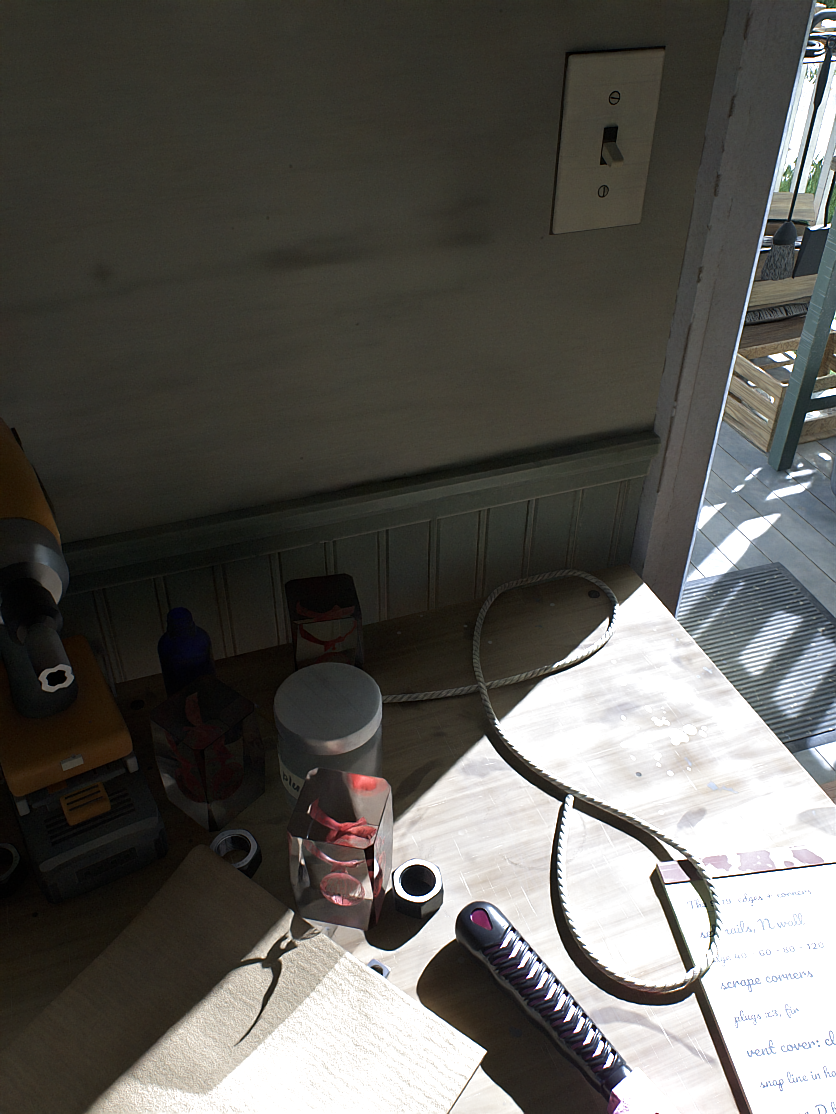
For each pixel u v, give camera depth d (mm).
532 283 706
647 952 574
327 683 624
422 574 831
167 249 601
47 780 586
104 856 587
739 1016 540
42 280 586
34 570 478
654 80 643
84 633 744
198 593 760
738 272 742
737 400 2776
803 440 2666
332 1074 512
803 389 2412
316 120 588
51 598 470
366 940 578
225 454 699
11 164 545
